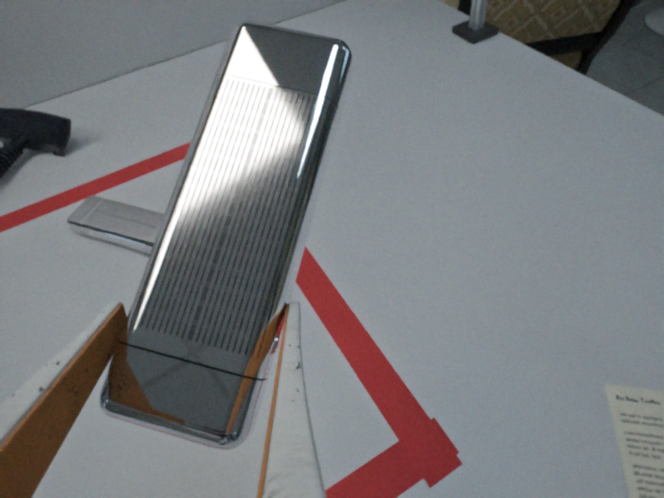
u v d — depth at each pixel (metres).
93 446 0.381
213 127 0.159
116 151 0.649
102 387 0.139
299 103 0.160
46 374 0.117
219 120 0.159
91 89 0.770
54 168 0.635
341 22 0.855
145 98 0.737
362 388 0.394
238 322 0.141
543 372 0.389
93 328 0.138
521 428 0.361
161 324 0.141
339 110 0.170
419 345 0.415
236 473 0.358
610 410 0.364
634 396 0.369
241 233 0.148
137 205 0.571
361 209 0.534
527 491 0.333
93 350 0.133
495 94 0.662
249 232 0.148
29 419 0.105
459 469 0.346
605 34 1.157
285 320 0.145
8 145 0.621
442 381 0.392
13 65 0.702
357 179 0.568
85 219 0.526
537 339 0.409
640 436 0.349
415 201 0.535
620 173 0.536
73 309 0.475
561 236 0.483
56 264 0.518
